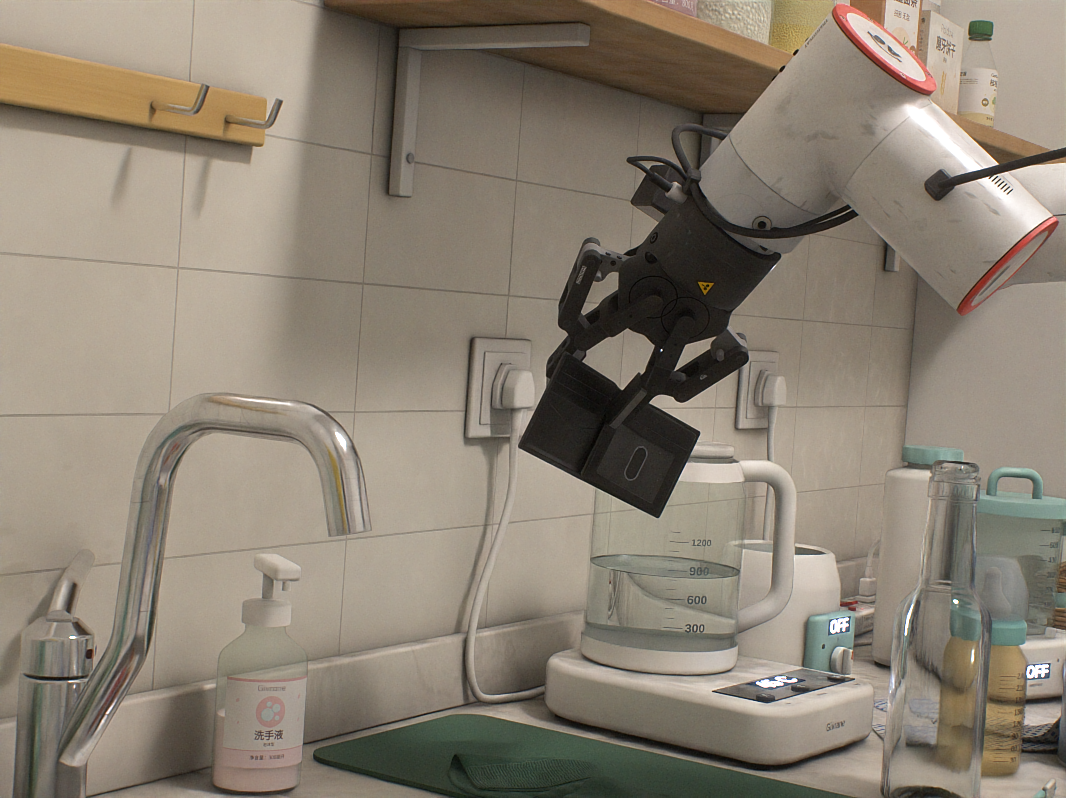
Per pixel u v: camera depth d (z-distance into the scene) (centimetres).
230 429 97.4
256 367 129.9
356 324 138.9
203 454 126.1
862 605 207.3
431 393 147.8
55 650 104.0
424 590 149.3
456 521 152.3
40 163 111.8
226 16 124.2
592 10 125.3
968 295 105.2
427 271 145.9
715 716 138.8
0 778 111.0
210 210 124.6
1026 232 103.7
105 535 119.0
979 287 104.4
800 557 166.2
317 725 136.3
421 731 140.5
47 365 113.6
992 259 103.7
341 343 137.6
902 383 232.8
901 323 230.8
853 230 215.7
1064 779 141.5
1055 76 224.3
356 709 140.2
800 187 109.5
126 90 115.6
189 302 123.6
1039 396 225.5
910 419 234.9
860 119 106.3
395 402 143.9
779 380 194.9
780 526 155.0
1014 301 227.2
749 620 154.3
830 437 215.3
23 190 110.8
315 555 137.2
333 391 137.3
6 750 111.2
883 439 229.1
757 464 153.8
